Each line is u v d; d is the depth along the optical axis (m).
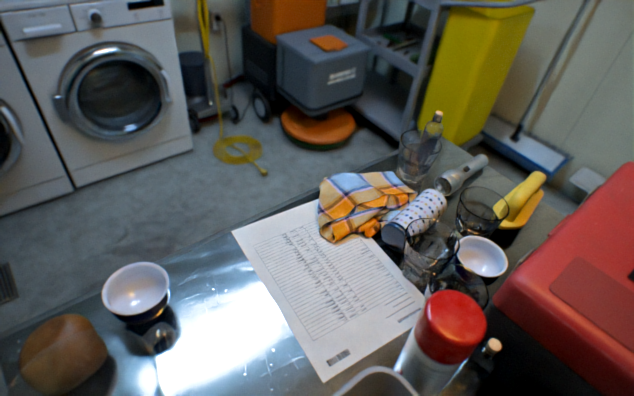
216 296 0.592
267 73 2.309
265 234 0.688
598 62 1.954
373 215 0.714
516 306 0.459
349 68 2.110
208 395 0.493
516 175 2.409
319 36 2.164
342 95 2.203
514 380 0.515
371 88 2.663
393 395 0.436
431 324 0.400
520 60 2.241
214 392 0.496
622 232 0.522
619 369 0.394
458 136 2.122
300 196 0.768
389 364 0.546
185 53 2.353
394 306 0.612
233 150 2.288
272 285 0.616
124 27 1.642
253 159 2.235
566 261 0.474
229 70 2.653
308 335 0.563
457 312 0.412
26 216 1.789
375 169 0.851
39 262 1.627
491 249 0.647
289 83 2.170
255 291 0.605
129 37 1.677
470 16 1.749
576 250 0.489
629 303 0.437
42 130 1.656
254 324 0.567
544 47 2.118
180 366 0.514
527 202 0.770
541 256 0.476
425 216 0.689
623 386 0.397
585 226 0.522
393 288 0.636
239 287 0.607
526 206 0.761
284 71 2.162
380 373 0.425
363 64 2.162
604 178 2.114
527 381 0.497
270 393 0.502
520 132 2.292
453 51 1.878
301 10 2.144
